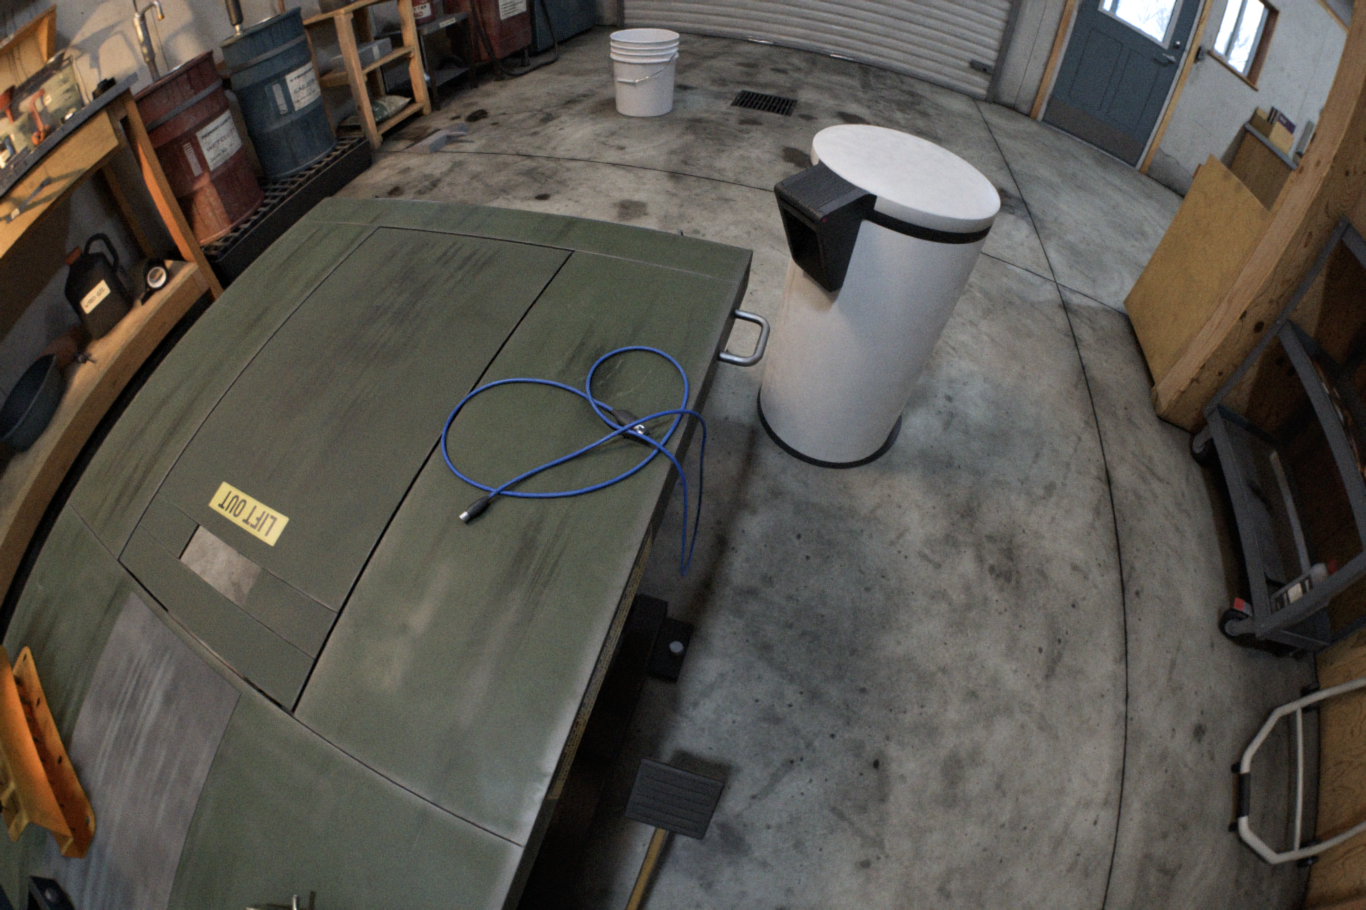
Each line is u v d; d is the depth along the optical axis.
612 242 0.601
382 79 2.127
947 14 2.520
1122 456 1.150
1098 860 0.617
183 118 1.013
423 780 0.288
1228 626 0.827
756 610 0.926
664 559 0.977
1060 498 1.070
